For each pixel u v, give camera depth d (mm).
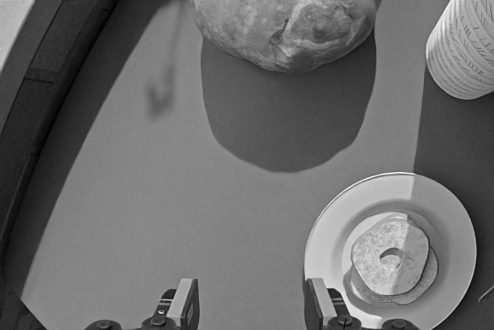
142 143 420
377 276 311
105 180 438
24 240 494
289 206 373
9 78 355
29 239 490
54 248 473
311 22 272
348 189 336
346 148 354
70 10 393
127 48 422
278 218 377
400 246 304
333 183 359
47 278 482
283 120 371
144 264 427
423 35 324
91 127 442
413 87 331
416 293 306
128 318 440
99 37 435
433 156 328
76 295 466
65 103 455
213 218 398
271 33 282
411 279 301
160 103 411
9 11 333
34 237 485
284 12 271
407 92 333
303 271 371
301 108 366
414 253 300
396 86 336
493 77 207
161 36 408
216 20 298
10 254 508
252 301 389
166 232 416
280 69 311
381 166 344
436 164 327
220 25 298
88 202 448
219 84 390
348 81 350
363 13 268
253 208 384
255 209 384
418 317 320
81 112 446
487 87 238
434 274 301
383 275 309
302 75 364
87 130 444
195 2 305
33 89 420
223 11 290
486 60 194
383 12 335
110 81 431
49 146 466
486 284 311
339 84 353
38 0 324
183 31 400
